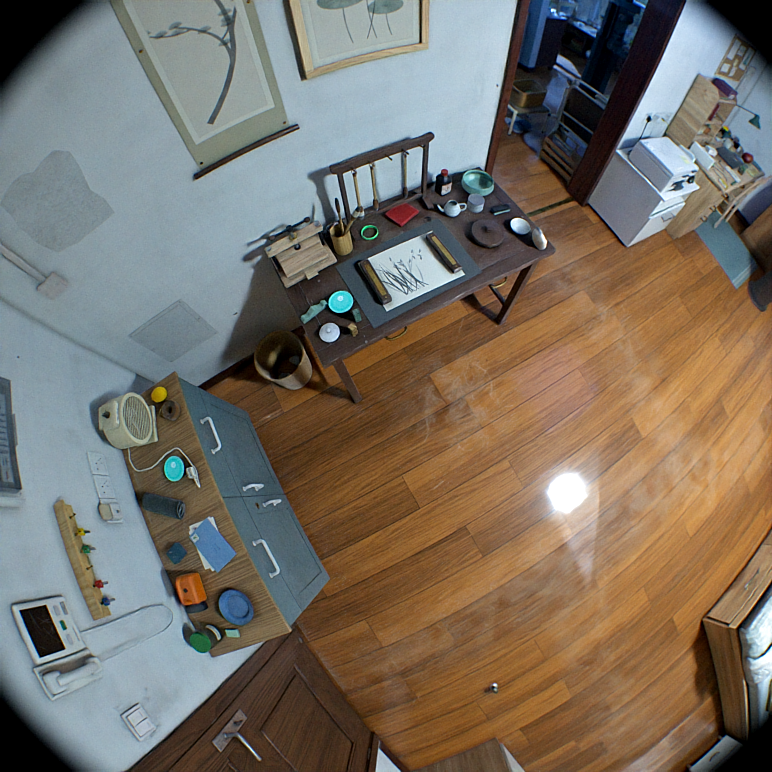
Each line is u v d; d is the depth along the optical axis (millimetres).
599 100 1933
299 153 998
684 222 2040
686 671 1402
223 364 1914
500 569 1724
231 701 845
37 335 835
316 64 706
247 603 981
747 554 1587
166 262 1083
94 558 728
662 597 1596
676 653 1462
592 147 1850
